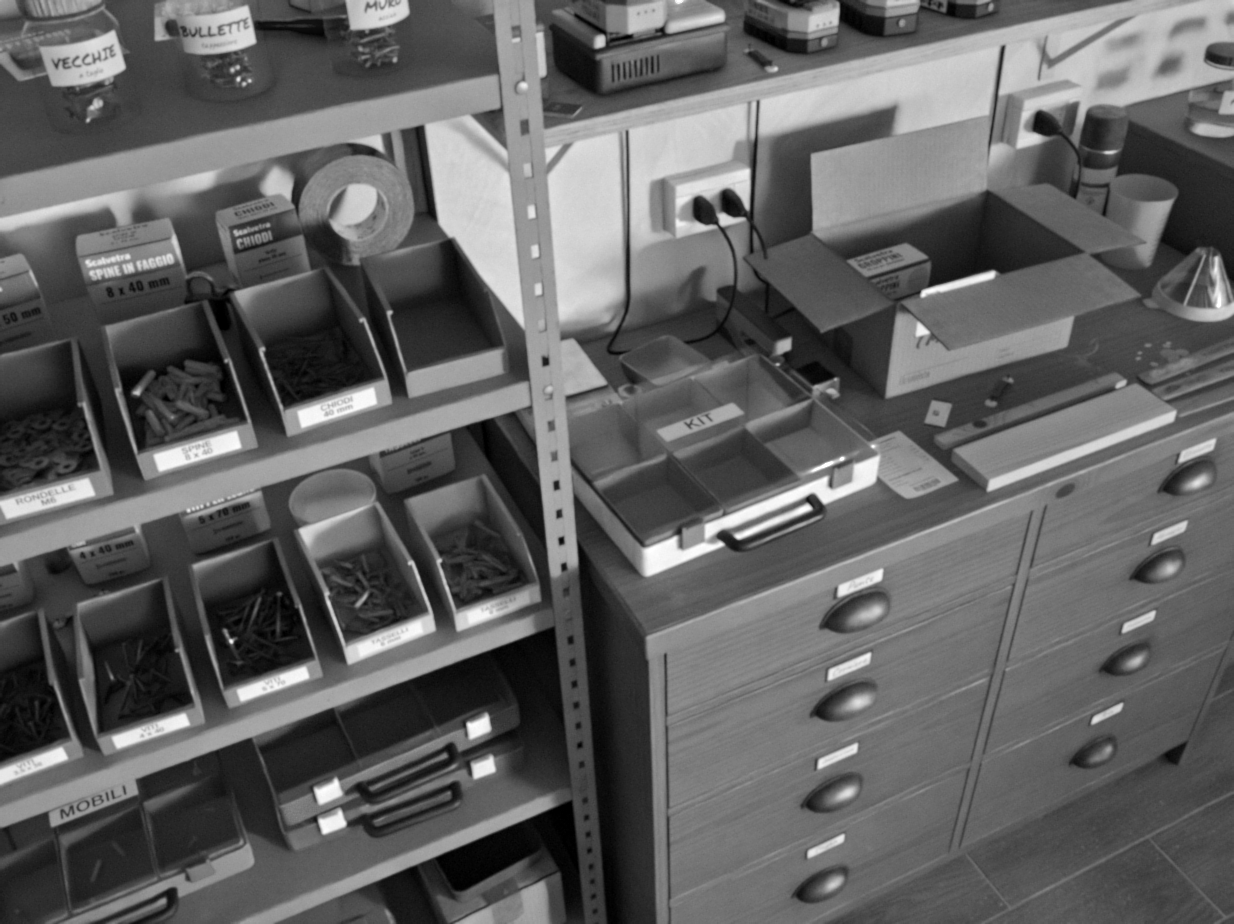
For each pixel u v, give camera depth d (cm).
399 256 124.4
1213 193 177.5
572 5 130.0
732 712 142.6
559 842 193.9
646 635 124.9
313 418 111.6
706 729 142.2
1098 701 185.6
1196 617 183.9
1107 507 153.8
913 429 150.9
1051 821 207.7
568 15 131.3
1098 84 187.7
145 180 90.1
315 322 124.6
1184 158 180.5
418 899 186.8
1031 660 168.1
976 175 168.9
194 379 116.4
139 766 123.1
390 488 154.0
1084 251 155.5
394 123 96.2
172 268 125.6
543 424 120.6
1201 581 177.6
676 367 163.8
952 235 173.2
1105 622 171.5
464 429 165.2
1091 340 165.3
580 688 147.0
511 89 98.7
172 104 95.5
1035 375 159.1
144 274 124.7
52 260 132.7
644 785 147.3
